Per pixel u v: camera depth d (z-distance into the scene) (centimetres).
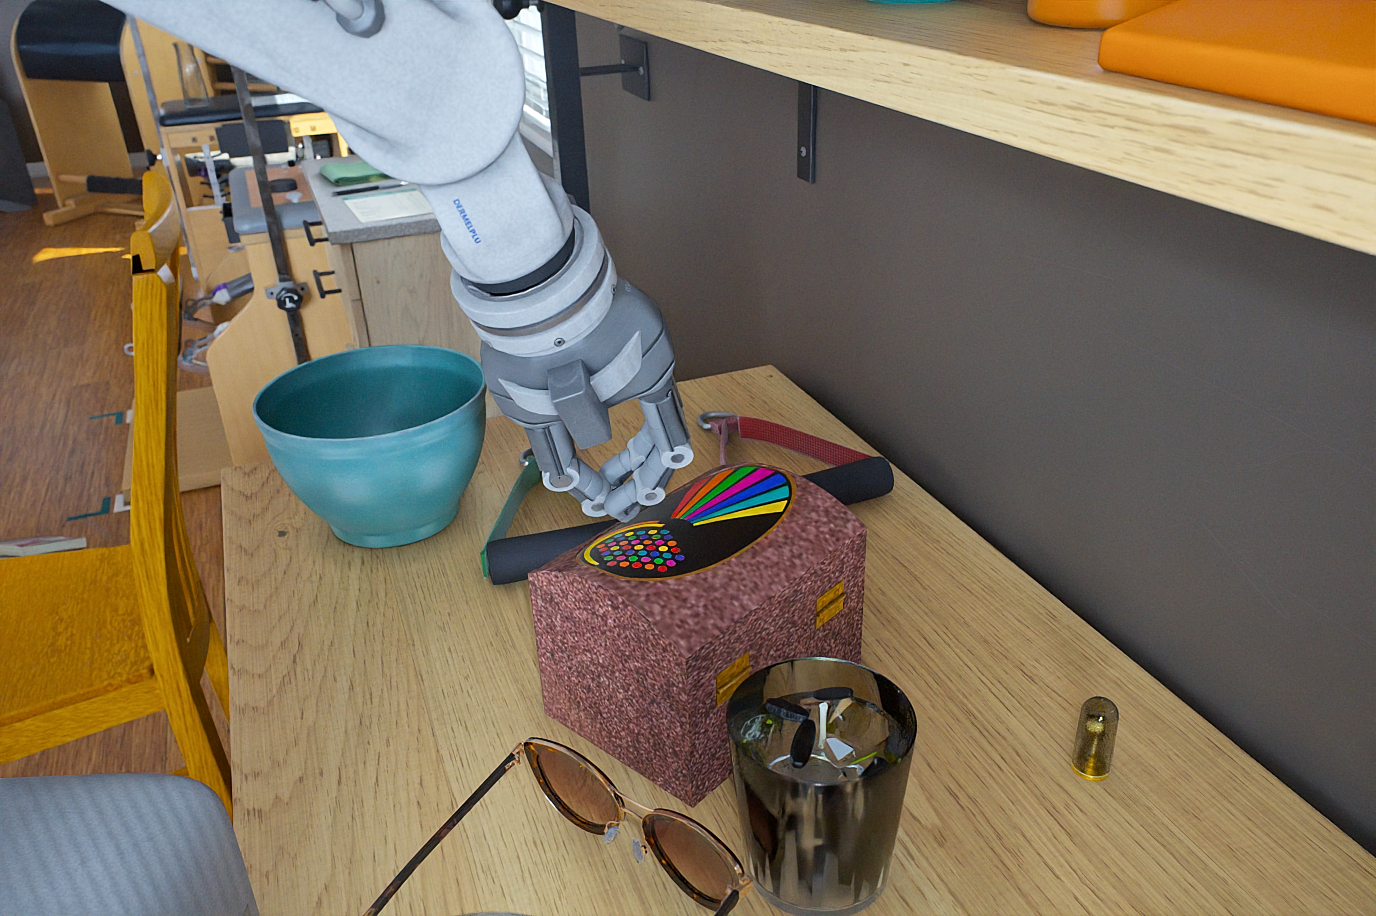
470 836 55.5
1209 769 57.8
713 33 59.5
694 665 52.7
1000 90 38.0
